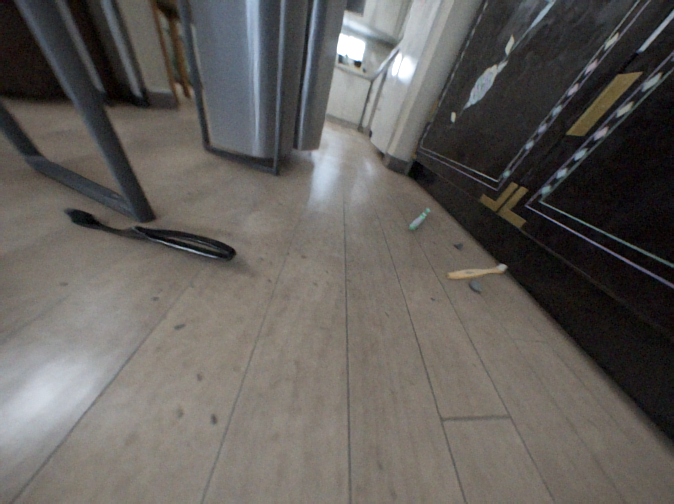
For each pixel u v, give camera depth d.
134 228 0.153
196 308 0.135
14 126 0.175
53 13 0.090
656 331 0.173
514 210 0.311
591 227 0.209
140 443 0.078
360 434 0.104
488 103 0.405
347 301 0.182
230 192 0.283
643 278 0.164
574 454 0.123
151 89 0.591
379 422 0.112
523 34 0.337
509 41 0.369
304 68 0.384
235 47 0.257
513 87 0.346
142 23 0.512
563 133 0.253
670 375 0.160
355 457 0.096
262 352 0.125
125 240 0.161
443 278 0.261
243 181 0.326
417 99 0.667
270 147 0.370
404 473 0.095
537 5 0.315
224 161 0.380
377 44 2.835
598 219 0.204
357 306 0.181
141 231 0.152
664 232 0.156
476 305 0.234
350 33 2.765
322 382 0.121
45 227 0.146
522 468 0.109
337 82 2.810
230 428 0.091
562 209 0.241
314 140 0.540
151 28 0.540
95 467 0.069
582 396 0.166
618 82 0.199
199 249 0.159
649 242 0.164
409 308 0.197
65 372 0.087
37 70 0.391
